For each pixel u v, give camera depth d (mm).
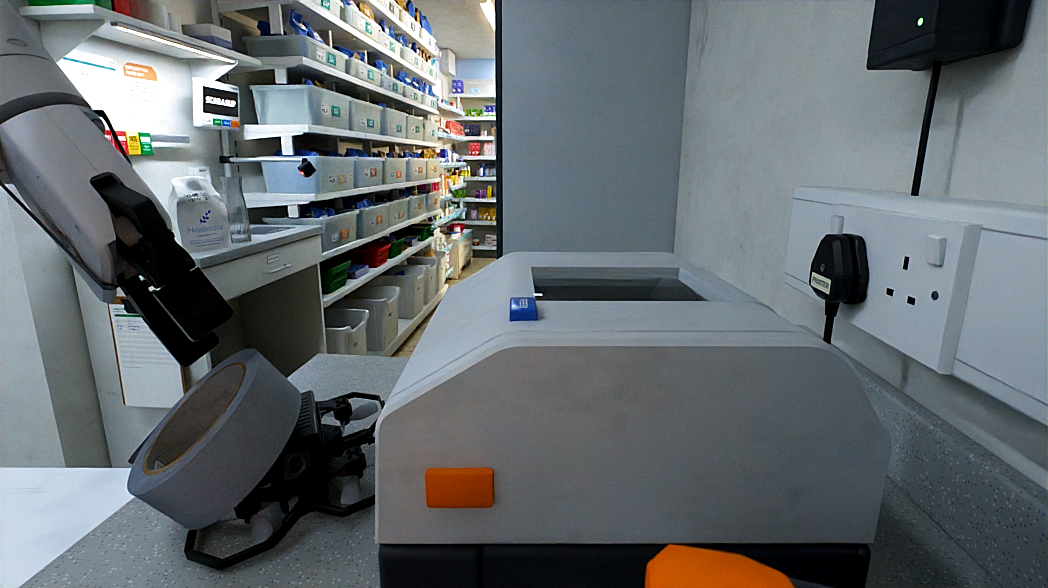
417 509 202
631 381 190
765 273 686
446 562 208
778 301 643
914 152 399
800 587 73
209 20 1960
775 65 668
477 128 6092
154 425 1512
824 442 196
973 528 312
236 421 309
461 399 192
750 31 762
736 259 801
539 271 319
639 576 210
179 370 1425
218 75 1858
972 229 285
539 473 199
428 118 4098
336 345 2317
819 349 188
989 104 329
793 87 614
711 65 963
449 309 301
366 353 2586
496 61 1212
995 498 297
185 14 1836
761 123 712
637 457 197
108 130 1492
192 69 1864
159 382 1439
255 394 324
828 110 531
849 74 493
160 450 342
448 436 195
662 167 1217
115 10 1320
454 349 215
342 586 290
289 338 2174
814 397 192
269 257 1708
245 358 362
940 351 303
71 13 1263
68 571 300
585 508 202
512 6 1175
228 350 2116
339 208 2658
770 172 677
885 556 314
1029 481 288
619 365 189
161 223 306
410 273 3633
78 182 299
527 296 247
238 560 301
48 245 1365
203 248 1473
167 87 1761
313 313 2135
